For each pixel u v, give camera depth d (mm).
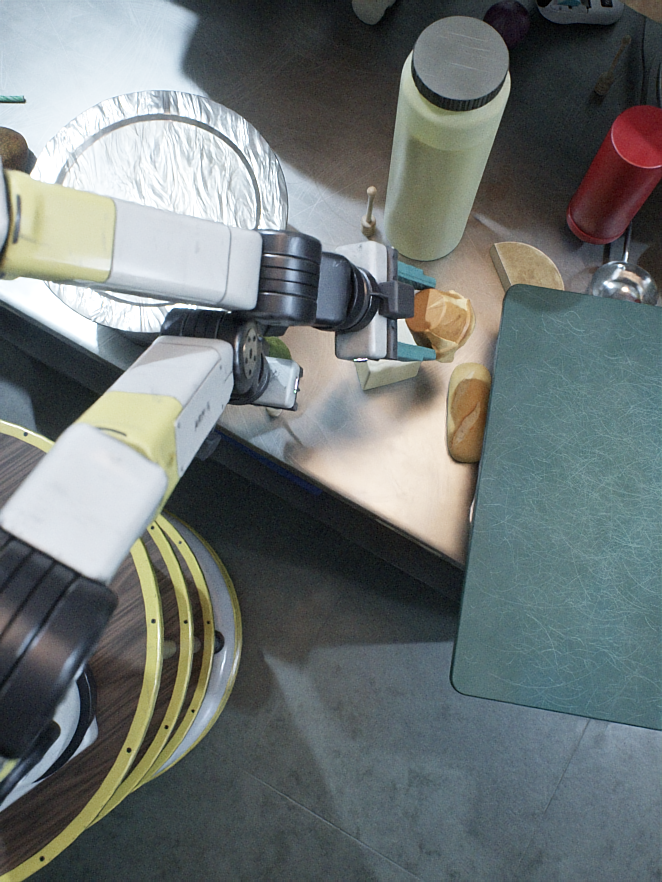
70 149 1005
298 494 1723
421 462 1088
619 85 1209
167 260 628
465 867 1778
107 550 485
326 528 1929
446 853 1783
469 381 1072
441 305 916
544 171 1179
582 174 1178
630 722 907
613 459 968
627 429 976
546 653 921
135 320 959
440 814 1800
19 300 1131
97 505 497
